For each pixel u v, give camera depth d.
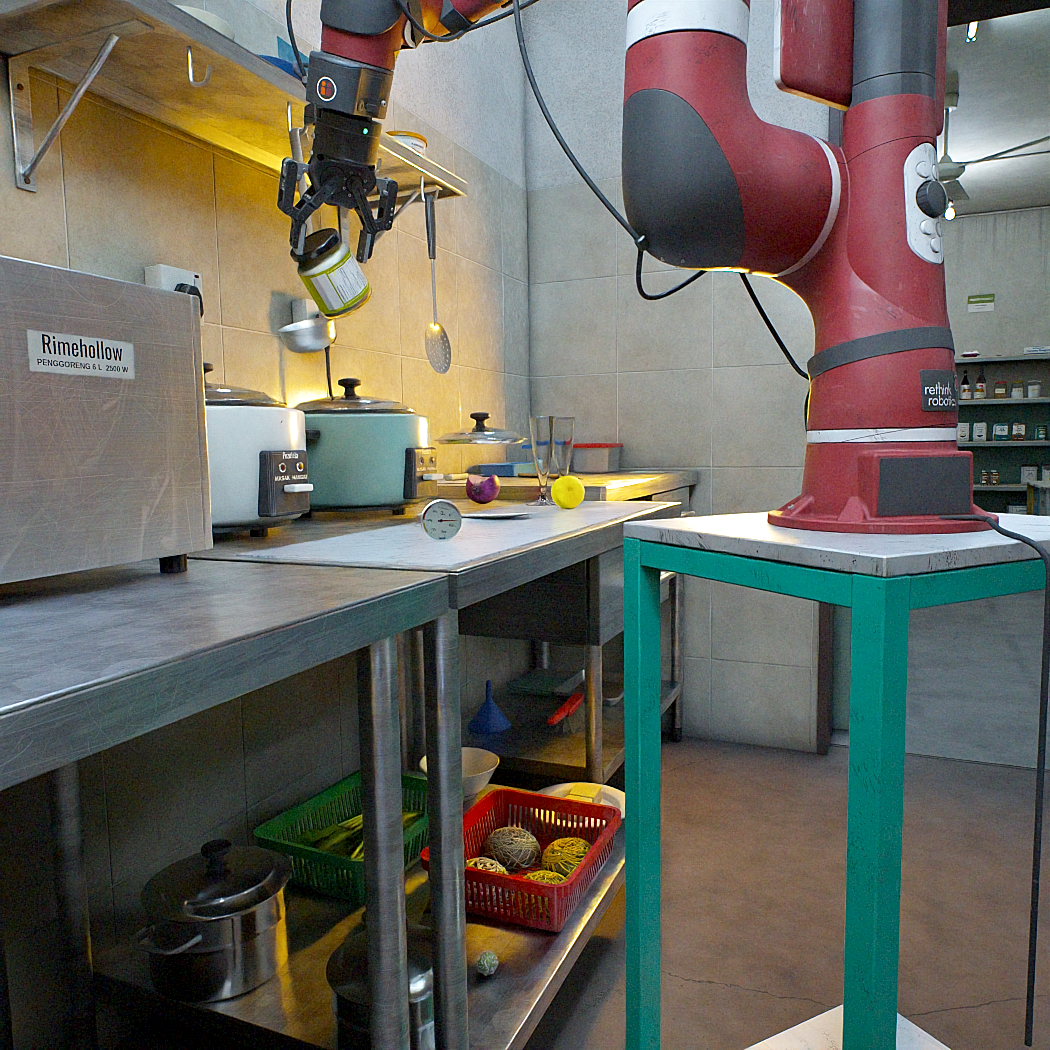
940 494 0.756
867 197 0.771
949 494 0.758
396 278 2.014
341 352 1.821
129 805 1.338
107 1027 1.310
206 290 1.460
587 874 1.360
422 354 2.134
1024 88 4.737
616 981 1.467
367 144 0.963
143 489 0.761
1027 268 7.258
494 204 2.494
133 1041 1.338
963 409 7.559
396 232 2.009
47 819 1.207
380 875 0.777
